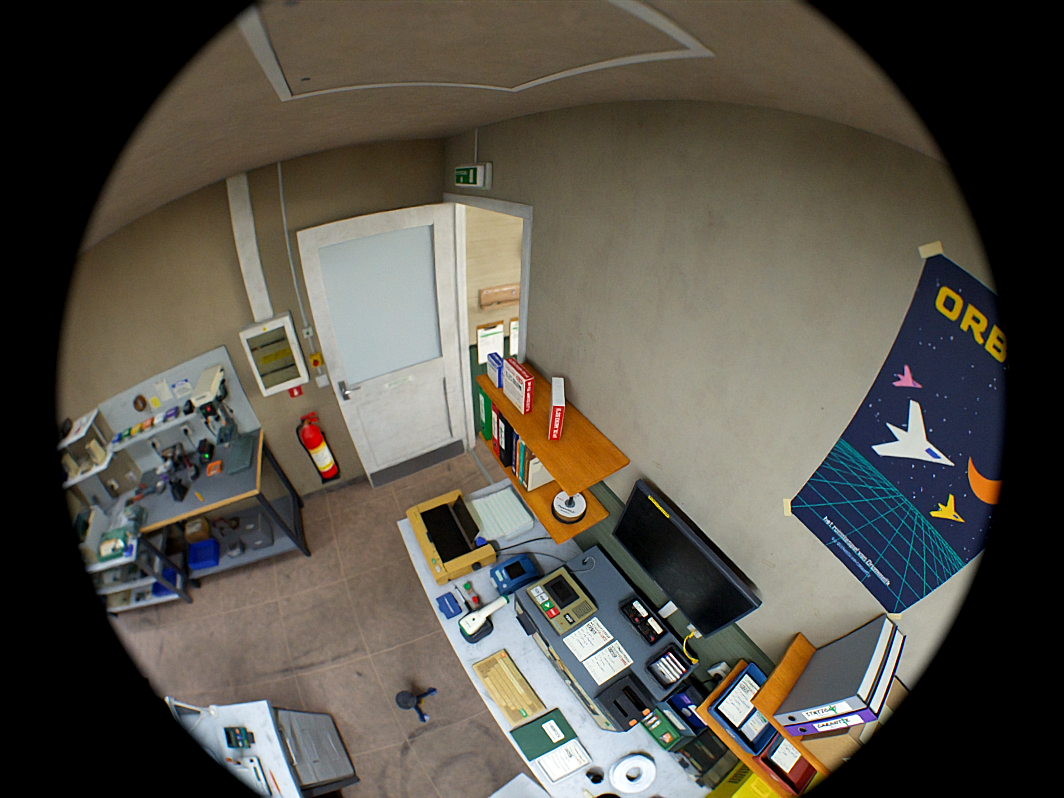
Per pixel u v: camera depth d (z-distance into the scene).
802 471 0.517
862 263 0.319
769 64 0.194
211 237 1.065
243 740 0.444
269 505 1.564
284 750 0.519
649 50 0.270
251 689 1.013
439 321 2.110
